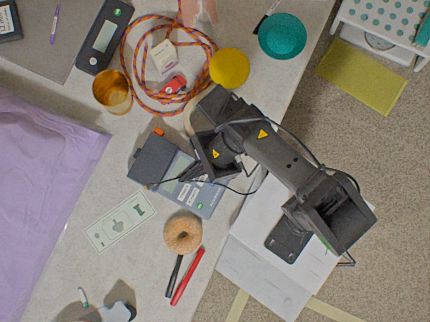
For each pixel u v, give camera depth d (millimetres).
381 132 2370
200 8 1540
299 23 1636
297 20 1636
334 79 2387
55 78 1609
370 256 2311
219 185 1556
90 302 1569
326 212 1164
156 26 1651
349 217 1156
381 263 2308
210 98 1338
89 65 1623
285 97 1633
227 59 1555
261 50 1650
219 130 1313
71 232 1592
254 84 1638
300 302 2279
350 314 2284
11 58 1616
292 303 2279
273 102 1632
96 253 1585
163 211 1597
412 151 2360
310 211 1119
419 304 2288
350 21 2251
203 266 1579
